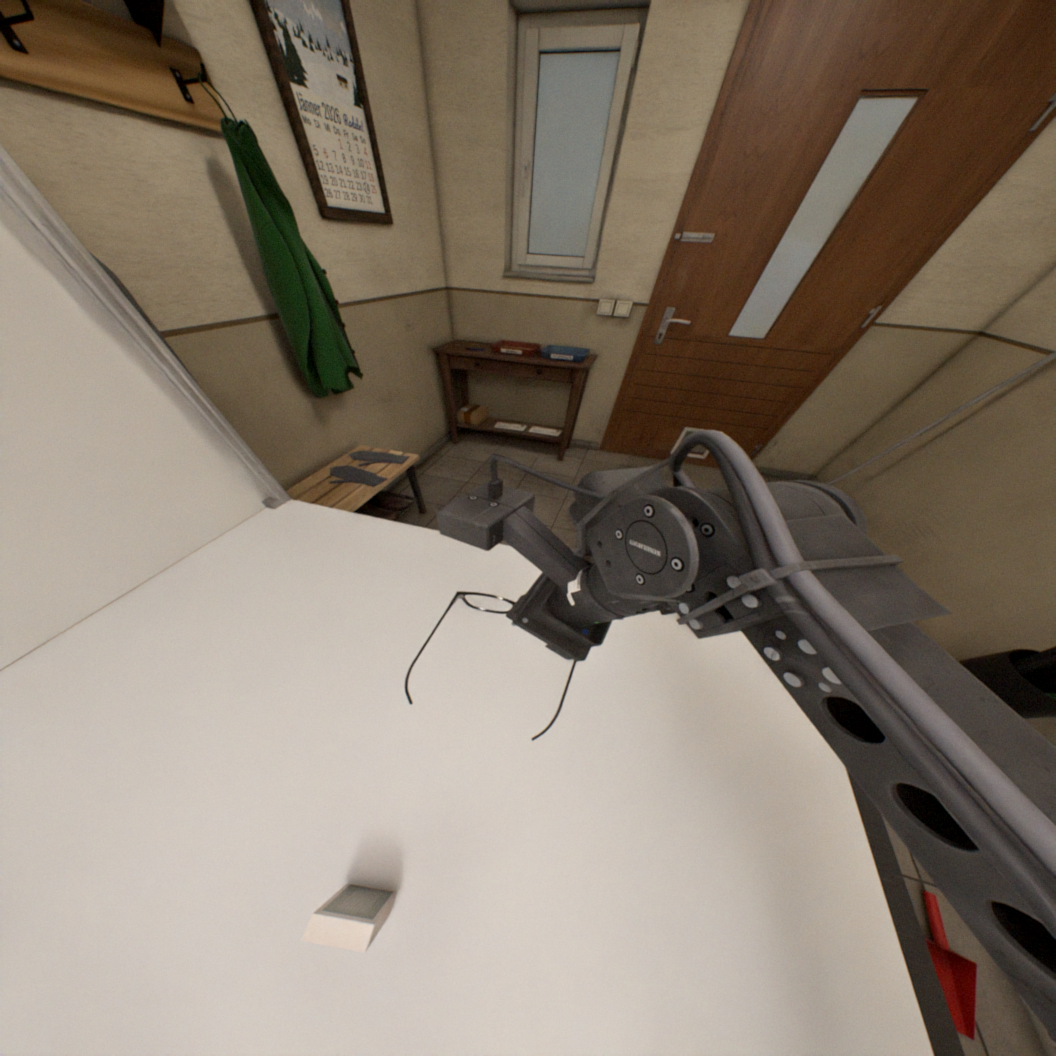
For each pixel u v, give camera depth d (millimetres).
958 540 1324
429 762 470
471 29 1230
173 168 801
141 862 384
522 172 1524
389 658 582
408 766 465
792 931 367
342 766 462
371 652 589
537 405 2452
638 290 1741
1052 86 1038
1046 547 1072
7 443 468
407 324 1748
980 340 1527
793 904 382
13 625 534
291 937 349
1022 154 1156
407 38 1227
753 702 552
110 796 427
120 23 657
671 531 119
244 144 792
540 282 1821
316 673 557
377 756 472
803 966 349
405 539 810
